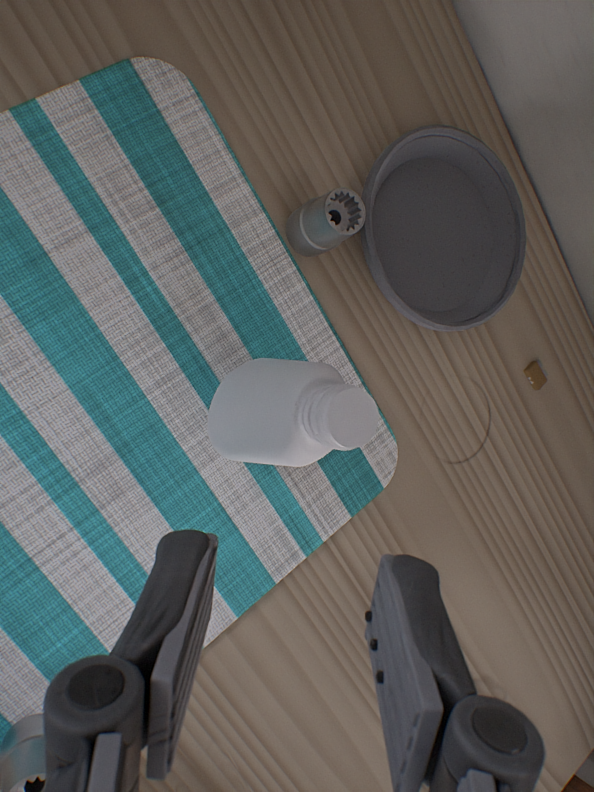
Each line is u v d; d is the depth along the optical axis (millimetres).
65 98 286
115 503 301
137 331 304
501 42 385
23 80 280
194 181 315
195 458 318
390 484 378
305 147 346
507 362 419
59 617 290
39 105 281
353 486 362
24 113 278
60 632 291
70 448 291
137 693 90
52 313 286
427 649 107
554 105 383
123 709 87
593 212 406
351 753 370
